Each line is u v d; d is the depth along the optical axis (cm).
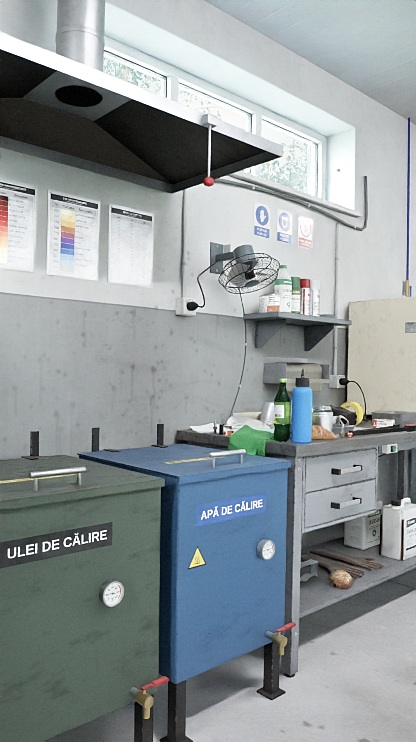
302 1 260.5
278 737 175.1
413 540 289.5
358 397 328.1
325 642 239.2
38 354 211.2
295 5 263.6
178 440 256.0
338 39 290.5
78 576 145.7
